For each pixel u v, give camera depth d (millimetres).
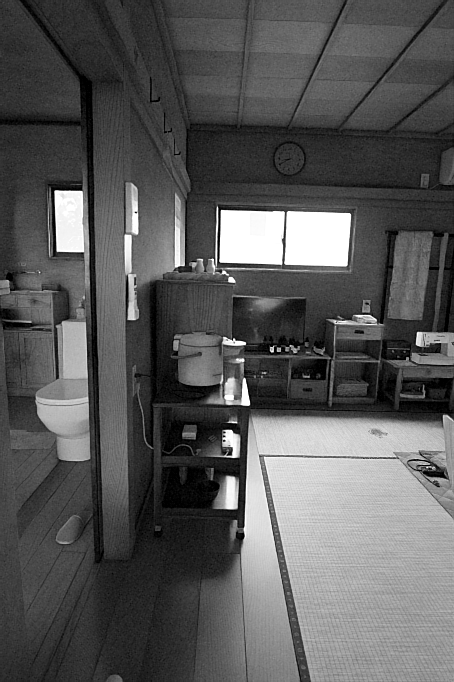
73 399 2328
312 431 3128
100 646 1295
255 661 1265
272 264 3986
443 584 1601
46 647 1287
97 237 1468
